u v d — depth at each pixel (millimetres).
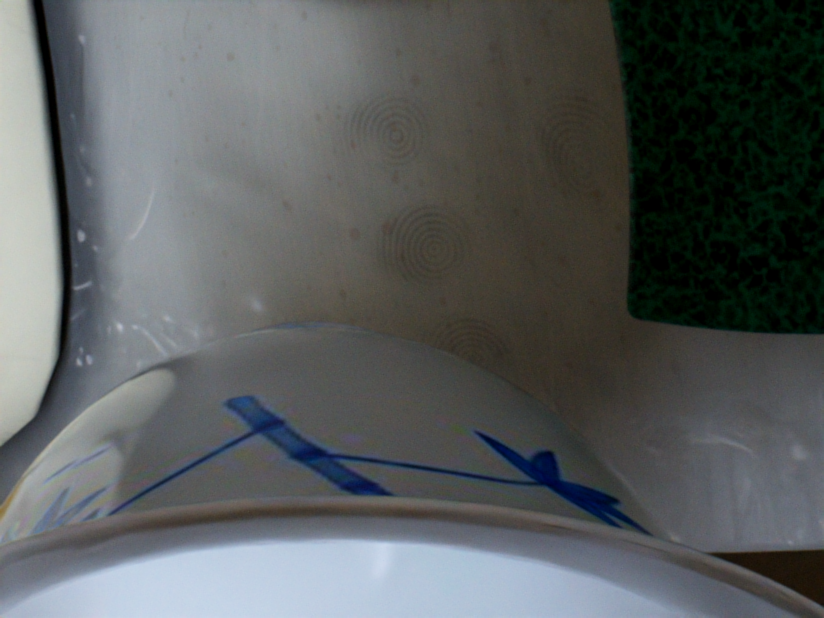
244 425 88
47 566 64
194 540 65
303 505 64
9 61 240
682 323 165
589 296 202
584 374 203
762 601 70
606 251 201
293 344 105
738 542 193
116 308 249
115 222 248
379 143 218
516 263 208
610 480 99
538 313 206
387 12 216
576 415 204
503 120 208
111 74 246
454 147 212
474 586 130
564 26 202
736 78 160
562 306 204
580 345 203
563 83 203
